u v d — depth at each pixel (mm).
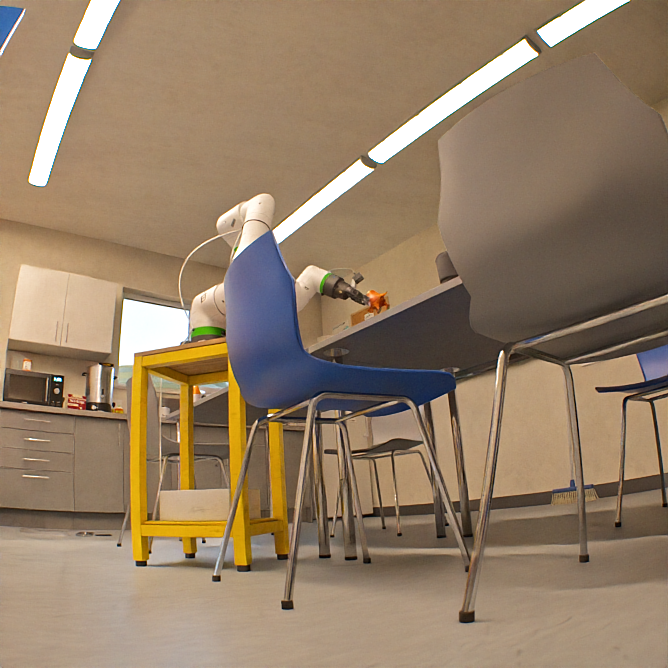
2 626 538
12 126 2844
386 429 2991
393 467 2467
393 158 3813
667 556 812
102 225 4280
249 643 611
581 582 777
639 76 2889
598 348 925
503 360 803
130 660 498
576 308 742
